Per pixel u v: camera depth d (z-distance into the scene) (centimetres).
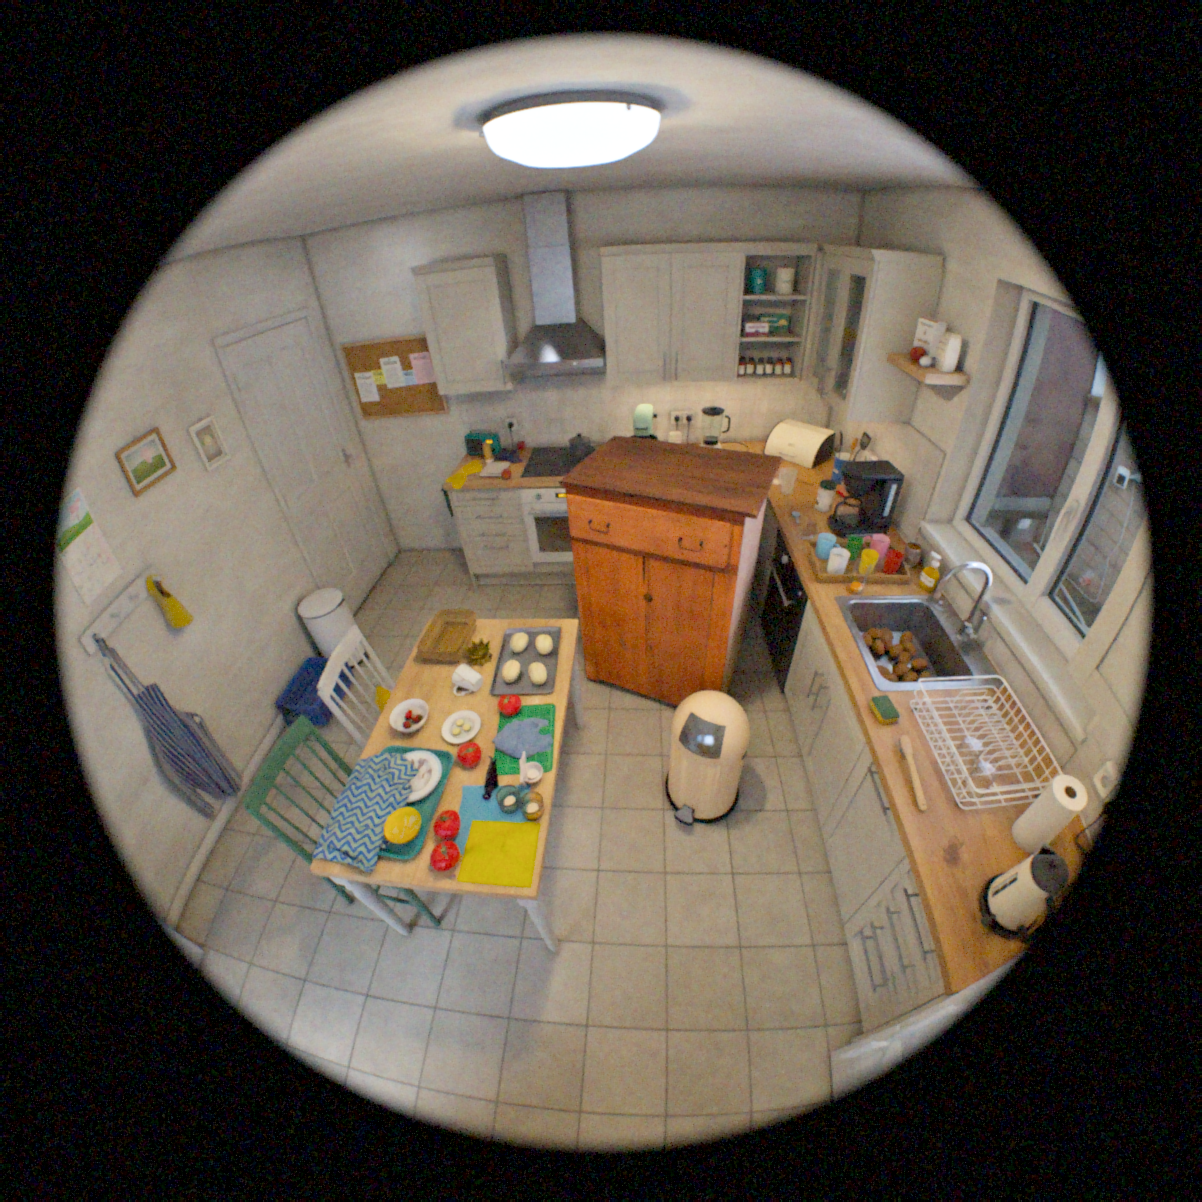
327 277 295.6
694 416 341.2
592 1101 140.5
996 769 135.2
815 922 183.6
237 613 246.6
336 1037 154.7
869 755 157.9
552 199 247.8
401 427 360.6
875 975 140.1
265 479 266.7
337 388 333.6
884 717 151.3
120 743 171.8
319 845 144.1
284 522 284.2
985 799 121.0
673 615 231.1
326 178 116.2
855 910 160.1
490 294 272.2
